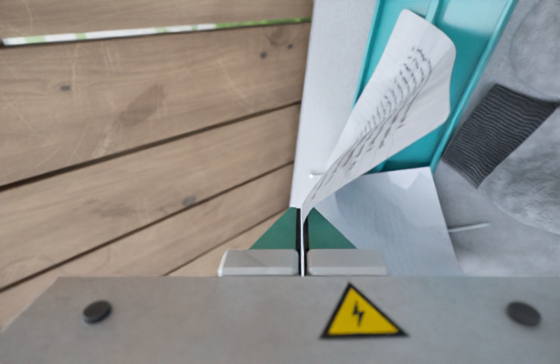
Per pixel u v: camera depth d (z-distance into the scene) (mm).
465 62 214
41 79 315
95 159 408
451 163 244
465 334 62
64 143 361
